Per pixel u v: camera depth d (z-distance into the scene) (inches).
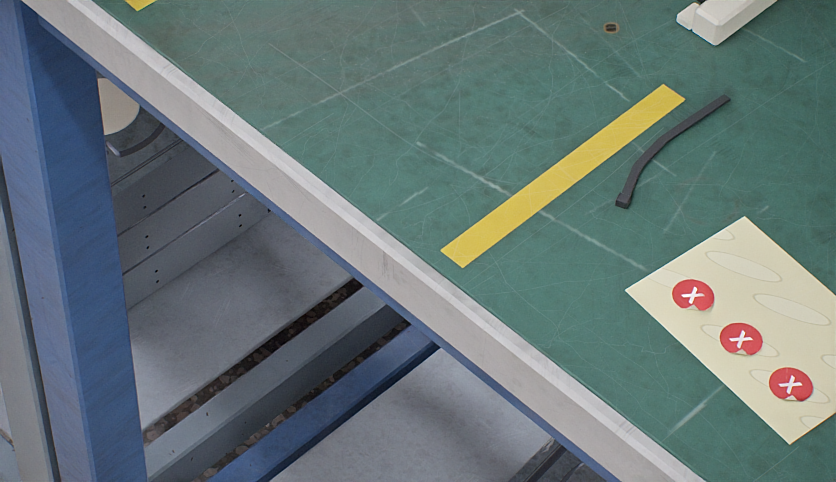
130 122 57.38
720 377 29.87
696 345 30.24
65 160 41.14
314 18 34.49
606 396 29.61
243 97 33.26
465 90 33.50
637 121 33.14
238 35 34.18
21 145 40.93
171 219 58.27
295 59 33.85
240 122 33.01
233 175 35.58
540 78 33.73
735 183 32.35
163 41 34.04
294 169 32.39
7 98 40.14
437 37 34.28
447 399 57.65
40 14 35.91
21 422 50.74
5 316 47.28
